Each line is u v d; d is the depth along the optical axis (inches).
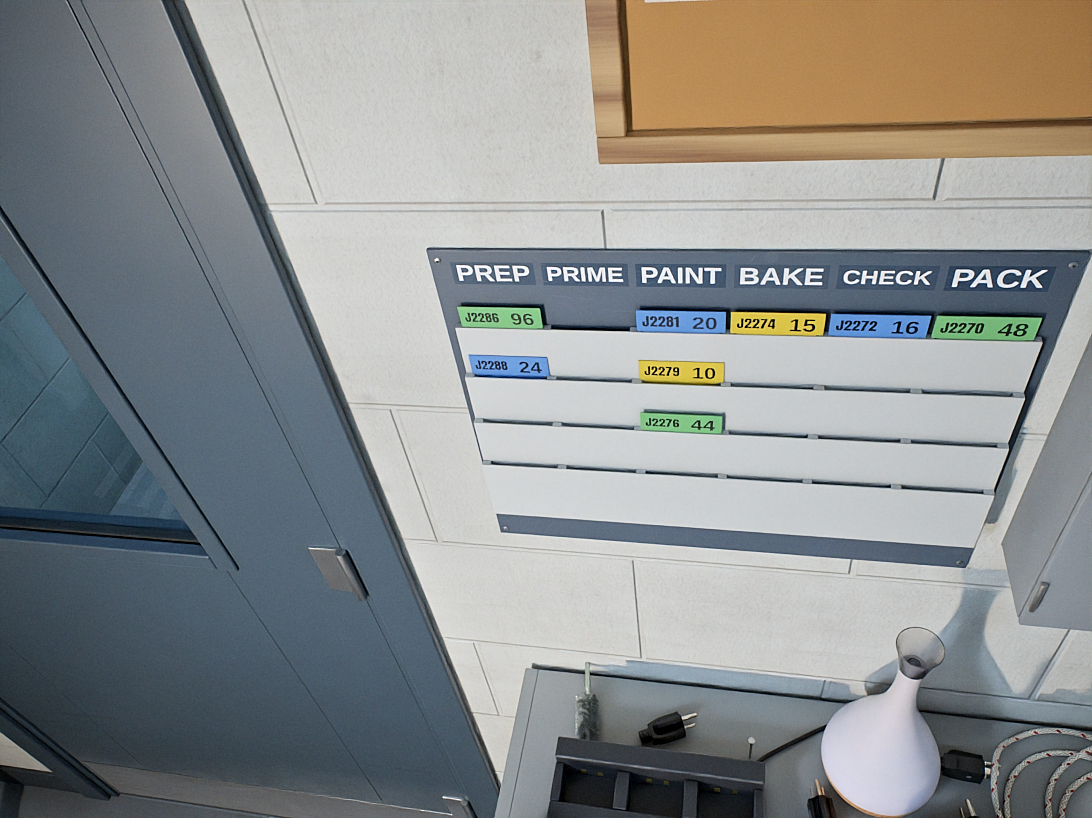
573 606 41.47
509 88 22.97
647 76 21.58
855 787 37.16
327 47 23.05
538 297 27.77
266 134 25.35
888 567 34.93
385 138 24.73
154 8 22.50
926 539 31.42
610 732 43.19
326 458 35.36
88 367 34.51
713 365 28.13
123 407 36.03
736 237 25.03
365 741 59.14
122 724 65.34
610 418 30.51
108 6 22.69
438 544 39.64
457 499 36.83
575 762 40.40
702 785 39.68
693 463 31.07
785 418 28.99
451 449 34.45
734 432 29.91
